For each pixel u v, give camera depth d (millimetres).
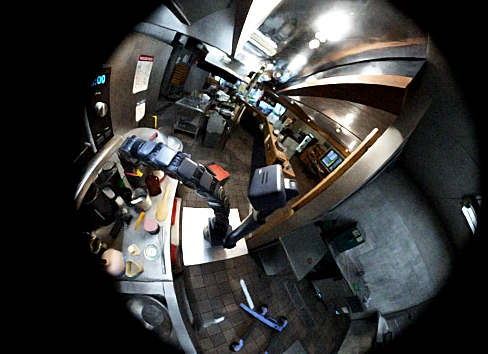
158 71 361
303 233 1169
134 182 308
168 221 413
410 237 711
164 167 159
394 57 193
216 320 363
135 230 221
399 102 265
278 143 1905
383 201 1206
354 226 1221
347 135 2761
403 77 177
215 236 437
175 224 782
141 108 393
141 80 239
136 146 113
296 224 778
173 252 562
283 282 1140
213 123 1871
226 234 477
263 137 3068
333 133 4380
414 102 249
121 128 241
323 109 2483
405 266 583
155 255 237
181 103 1389
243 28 201
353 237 1161
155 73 341
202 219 585
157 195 443
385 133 414
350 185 549
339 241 1300
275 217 2127
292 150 7211
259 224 274
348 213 1615
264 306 700
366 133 1532
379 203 1251
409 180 923
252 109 4188
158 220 366
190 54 1916
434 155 336
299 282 1241
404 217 883
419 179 709
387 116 711
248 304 682
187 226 482
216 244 410
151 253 227
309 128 7013
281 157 1671
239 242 639
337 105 1600
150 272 163
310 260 893
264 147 2521
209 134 2031
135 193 281
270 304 783
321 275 1272
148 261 191
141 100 349
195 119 2128
